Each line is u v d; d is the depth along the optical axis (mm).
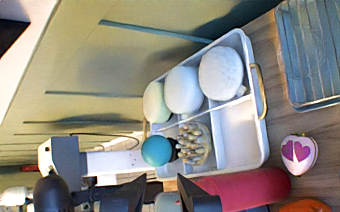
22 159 3837
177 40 701
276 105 530
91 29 602
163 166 806
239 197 436
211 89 588
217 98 649
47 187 897
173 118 782
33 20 560
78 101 1147
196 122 657
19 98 985
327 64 414
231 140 614
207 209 207
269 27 544
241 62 567
